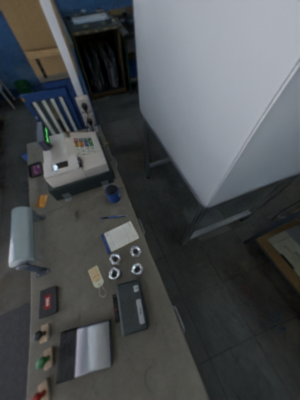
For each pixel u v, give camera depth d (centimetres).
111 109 298.2
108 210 89.9
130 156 237.2
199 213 106.8
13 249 63.4
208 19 51.8
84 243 81.3
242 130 52.0
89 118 110.5
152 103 110.4
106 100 313.5
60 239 82.8
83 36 291.2
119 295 63.6
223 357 128.1
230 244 169.1
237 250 165.8
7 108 309.6
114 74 299.9
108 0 274.9
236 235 173.5
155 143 248.6
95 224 86.1
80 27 242.1
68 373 56.0
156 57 86.2
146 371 58.1
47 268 76.1
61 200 94.5
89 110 106.9
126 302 62.4
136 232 81.9
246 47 43.8
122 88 318.3
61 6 263.9
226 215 185.3
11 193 213.1
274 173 85.5
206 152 73.0
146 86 110.3
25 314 146.2
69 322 65.7
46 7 74.2
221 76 52.9
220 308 142.5
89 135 101.6
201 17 53.9
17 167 235.6
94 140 99.9
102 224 86.0
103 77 301.0
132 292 63.9
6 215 197.1
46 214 90.3
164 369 58.2
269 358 127.8
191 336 134.2
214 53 52.9
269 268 156.8
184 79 70.4
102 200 93.3
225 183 72.7
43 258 78.5
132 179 216.2
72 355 57.9
